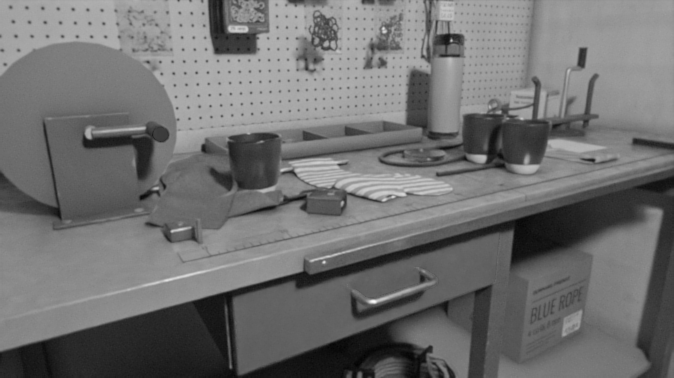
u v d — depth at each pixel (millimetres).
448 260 708
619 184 843
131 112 649
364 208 671
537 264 1323
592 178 821
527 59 1574
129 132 615
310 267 534
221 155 911
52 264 500
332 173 850
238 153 681
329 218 631
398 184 733
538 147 820
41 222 624
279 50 1118
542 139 817
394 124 1241
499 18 1463
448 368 1213
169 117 676
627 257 1386
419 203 686
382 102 1309
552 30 1486
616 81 1340
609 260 1435
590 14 1376
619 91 1337
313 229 589
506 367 1289
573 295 1372
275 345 579
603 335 1431
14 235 580
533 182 791
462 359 1324
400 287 668
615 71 1339
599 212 1440
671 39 1207
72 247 543
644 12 1252
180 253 521
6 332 402
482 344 836
